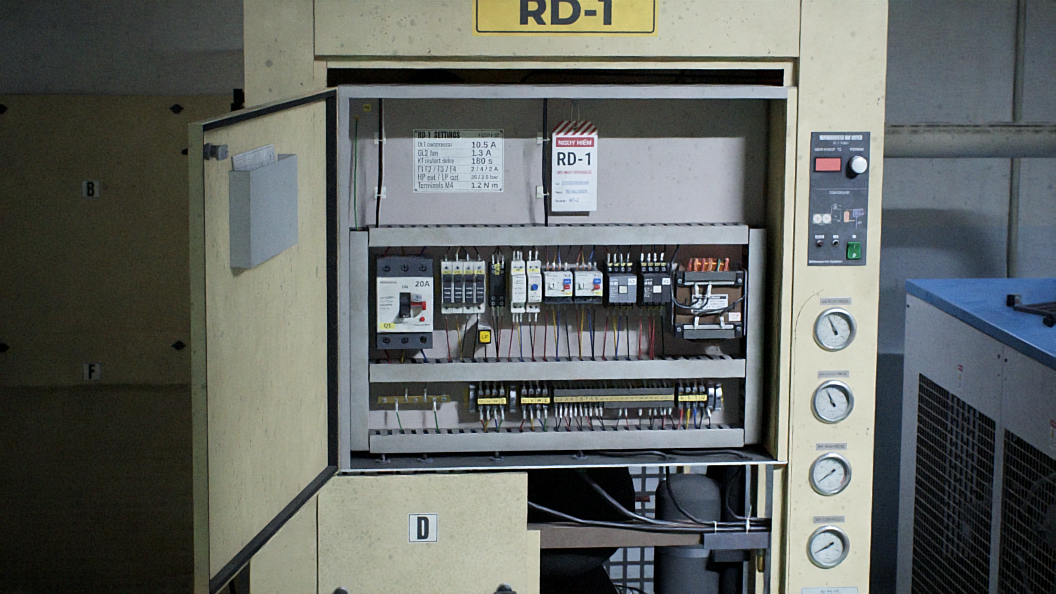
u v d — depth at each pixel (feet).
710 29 11.845
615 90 11.837
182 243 19.585
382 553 12.081
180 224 19.578
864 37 11.948
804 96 11.960
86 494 19.421
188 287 19.603
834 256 12.111
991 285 18.234
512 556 12.168
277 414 10.788
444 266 12.111
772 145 12.315
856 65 11.967
